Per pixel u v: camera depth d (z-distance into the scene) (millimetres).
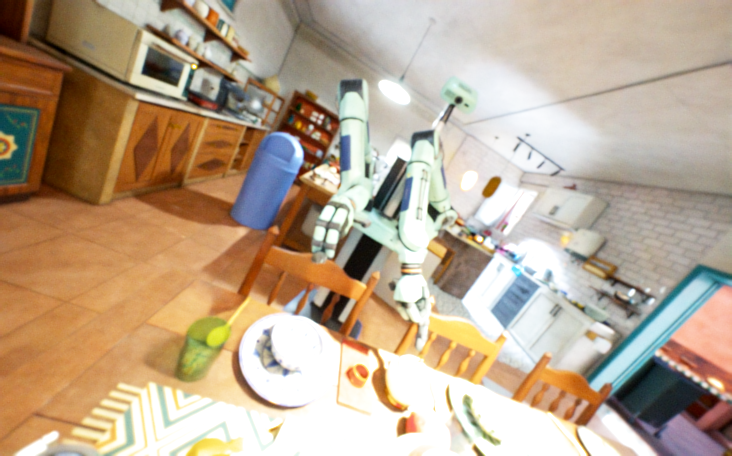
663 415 2953
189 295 569
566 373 1007
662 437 3152
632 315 2882
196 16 2171
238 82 3233
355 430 489
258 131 3620
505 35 2249
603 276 3240
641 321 2787
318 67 4711
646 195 3315
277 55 4292
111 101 1483
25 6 1130
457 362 2227
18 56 1056
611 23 1657
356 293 807
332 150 5194
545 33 2003
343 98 737
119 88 1456
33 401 312
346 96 726
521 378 2595
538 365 995
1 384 310
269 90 3825
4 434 280
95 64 1453
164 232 1758
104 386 358
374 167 1115
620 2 1514
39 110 1234
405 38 3200
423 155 705
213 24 2389
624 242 3290
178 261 1584
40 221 1330
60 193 1580
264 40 3671
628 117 2373
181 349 400
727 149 2099
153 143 1845
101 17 1391
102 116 1502
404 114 5101
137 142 1713
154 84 1665
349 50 4561
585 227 3783
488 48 2531
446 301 3508
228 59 3101
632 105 2179
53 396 324
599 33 1764
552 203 4256
